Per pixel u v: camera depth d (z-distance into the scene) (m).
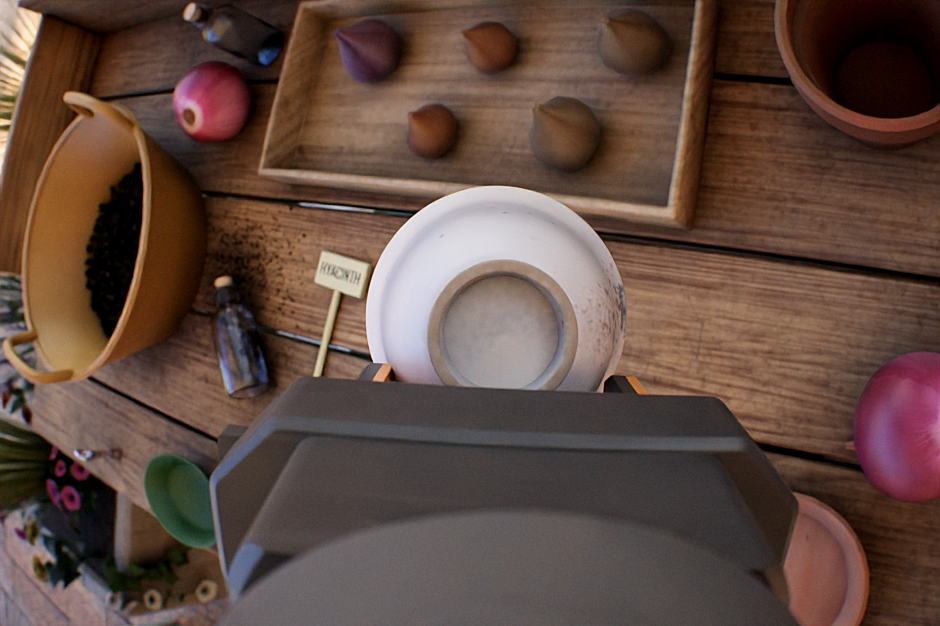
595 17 0.473
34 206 0.677
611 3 0.464
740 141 0.423
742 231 0.418
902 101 0.368
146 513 1.244
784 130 0.410
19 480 1.124
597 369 0.205
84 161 0.684
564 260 0.199
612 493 0.117
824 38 0.362
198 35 0.708
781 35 0.321
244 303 0.618
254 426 0.145
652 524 0.108
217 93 0.588
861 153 0.385
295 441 0.133
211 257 0.648
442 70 0.531
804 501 0.363
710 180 0.431
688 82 0.402
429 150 0.500
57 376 0.582
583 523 0.073
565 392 0.154
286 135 0.584
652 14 0.453
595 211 0.435
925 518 0.344
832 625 0.356
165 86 0.727
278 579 0.074
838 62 0.385
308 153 0.590
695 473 0.125
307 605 0.065
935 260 0.358
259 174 0.570
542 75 0.489
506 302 0.194
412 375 0.201
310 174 0.539
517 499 0.115
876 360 0.371
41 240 0.688
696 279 0.430
